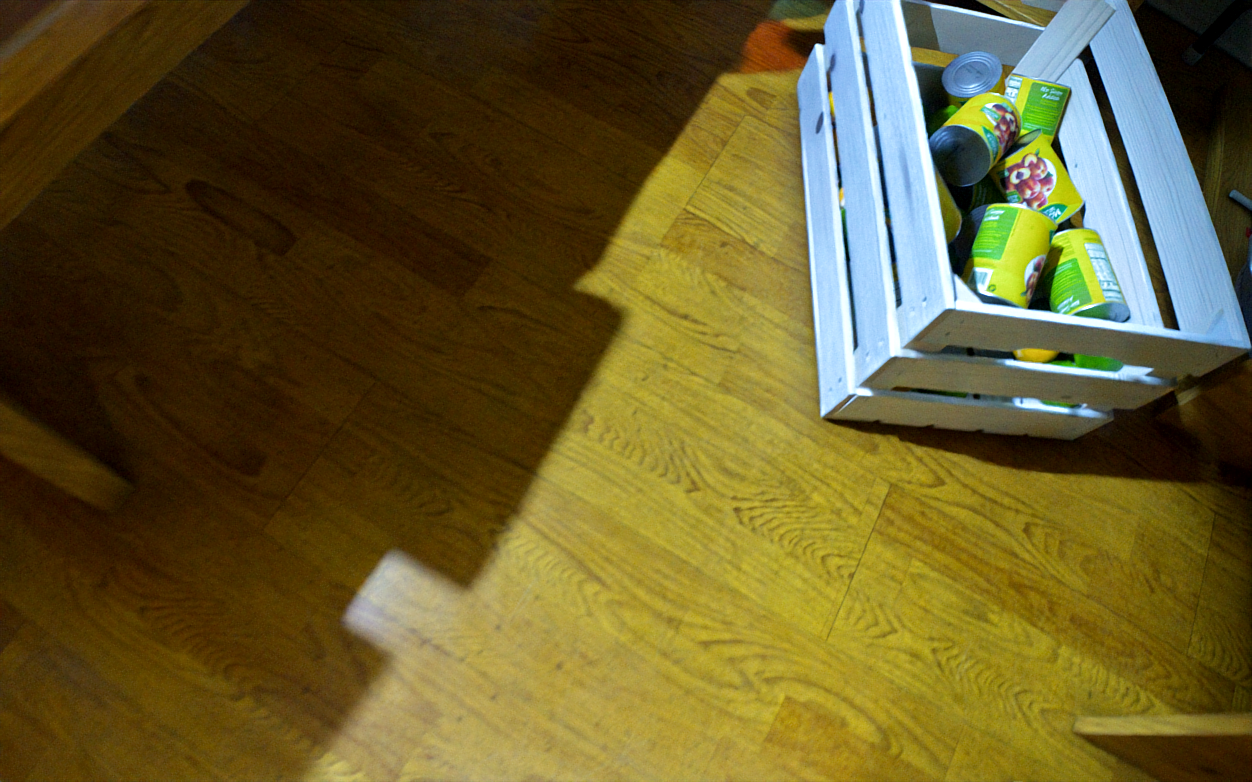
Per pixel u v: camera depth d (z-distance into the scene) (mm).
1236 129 1089
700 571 757
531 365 824
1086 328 604
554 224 899
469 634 708
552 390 815
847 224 806
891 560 785
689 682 714
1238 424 821
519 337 835
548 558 745
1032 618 777
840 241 835
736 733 701
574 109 972
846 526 794
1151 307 736
